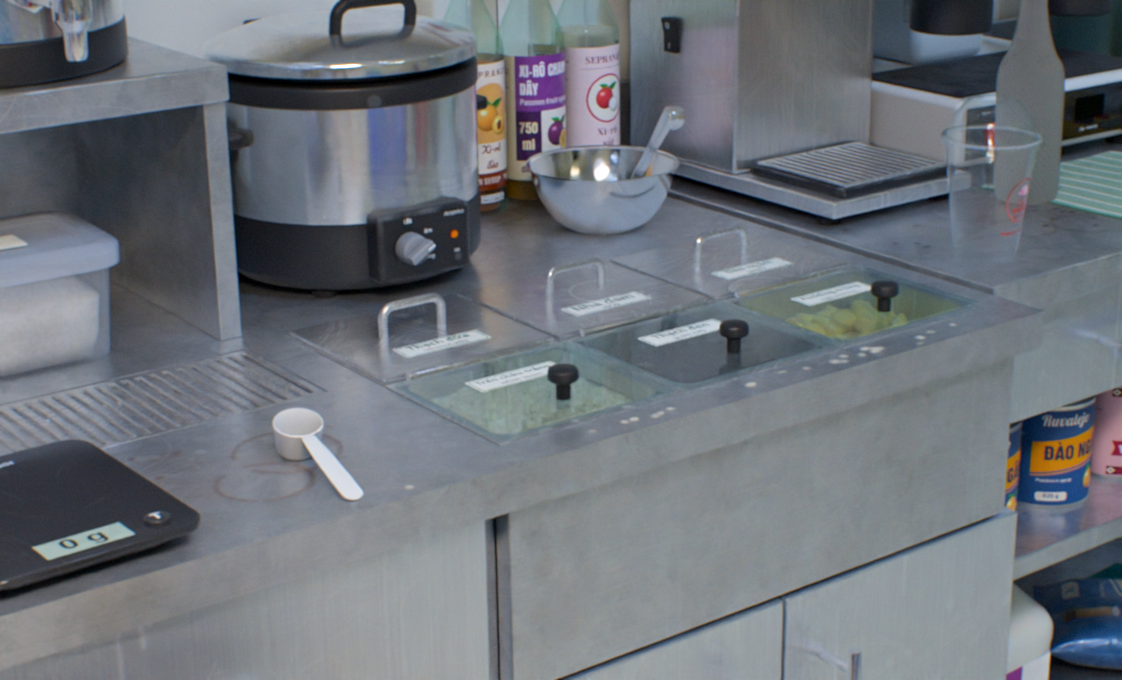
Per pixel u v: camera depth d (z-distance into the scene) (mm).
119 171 1757
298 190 1718
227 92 1583
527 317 1687
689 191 2127
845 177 1999
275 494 1330
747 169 2078
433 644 1386
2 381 1561
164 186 1682
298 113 1694
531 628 1442
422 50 1715
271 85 1701
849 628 1667
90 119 1517
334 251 1733
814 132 2125
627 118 2233
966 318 1682
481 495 1362
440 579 1374
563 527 1436
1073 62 2303
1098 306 1915
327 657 1330
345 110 1692
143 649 1239
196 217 1640
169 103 1554
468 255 1779
